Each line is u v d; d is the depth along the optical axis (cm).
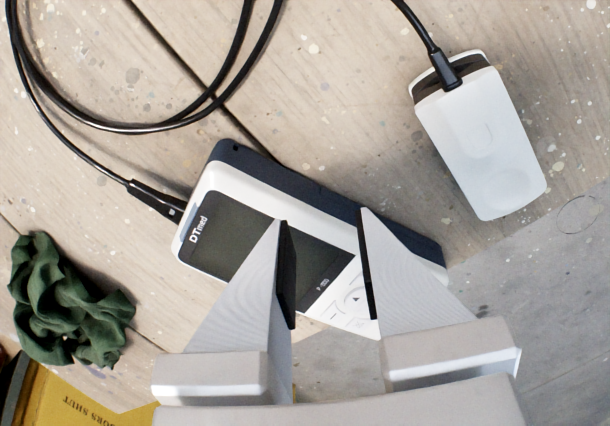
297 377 187.8
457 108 15.6
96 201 19.1
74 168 17.8
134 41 15.1
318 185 19.7
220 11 15.2
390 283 10.9
